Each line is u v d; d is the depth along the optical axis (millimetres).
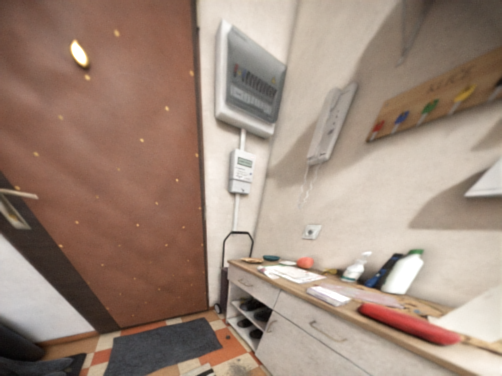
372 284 539
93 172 559
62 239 643
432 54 356
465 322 300
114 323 1038
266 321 870
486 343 283
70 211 599
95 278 797
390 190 475
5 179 491
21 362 716
